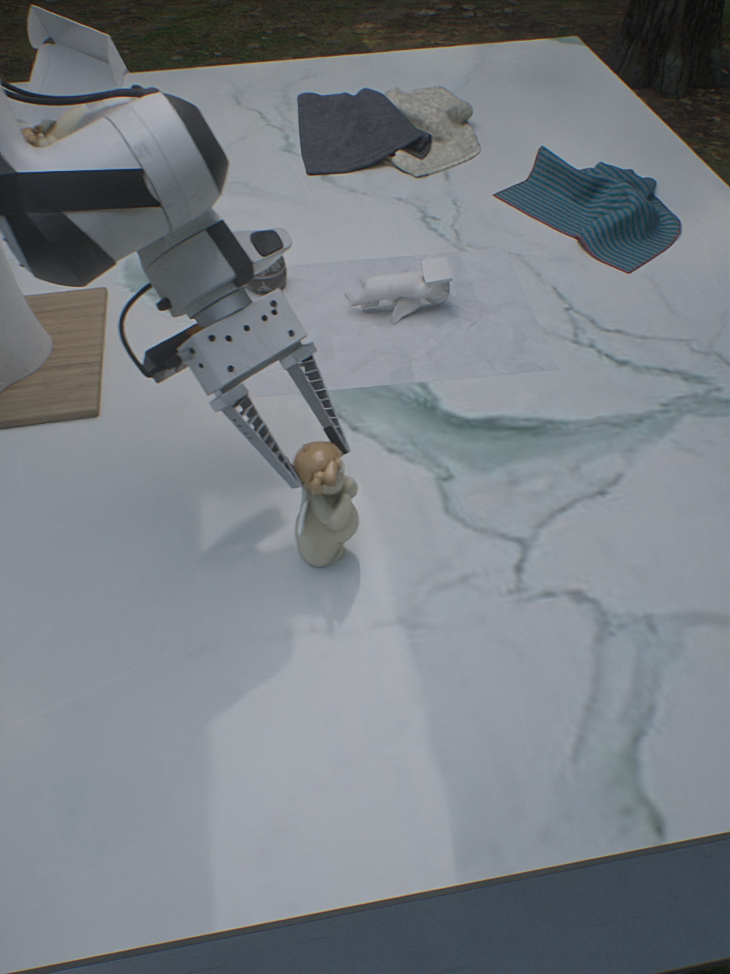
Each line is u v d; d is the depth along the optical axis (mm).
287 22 4337
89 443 964
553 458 934
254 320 747
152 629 785
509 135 1510
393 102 1469
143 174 606
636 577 818
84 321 1110
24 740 709
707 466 921
